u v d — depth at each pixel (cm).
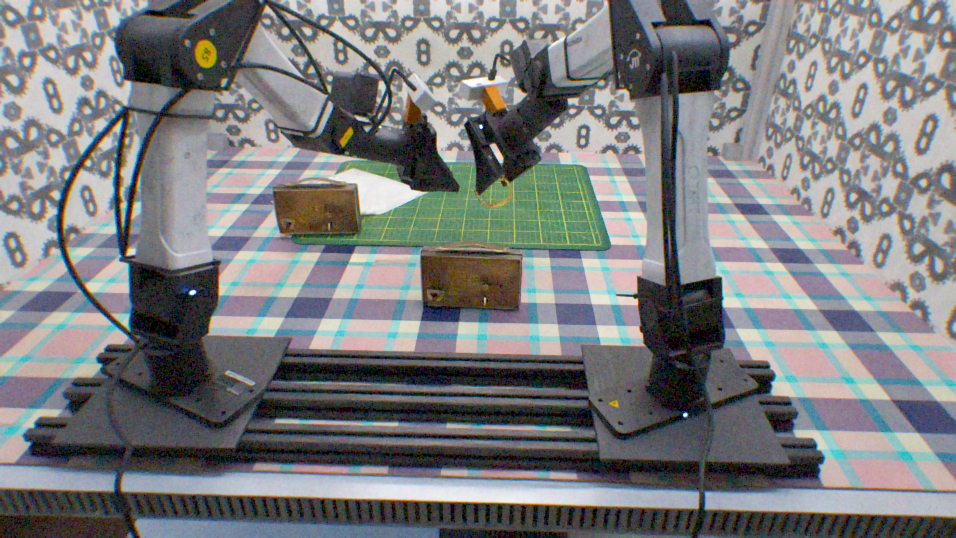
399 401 71.0
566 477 65.3
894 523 63.2
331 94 87.8
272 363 75.9
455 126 155.0
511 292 91.6
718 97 149.5
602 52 69.2
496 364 77.1
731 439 65.4
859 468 66.8
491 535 123.3
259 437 65.8
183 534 130.2
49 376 78.8
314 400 71.2
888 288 100.1
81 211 114.9
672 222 54.7
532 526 64.9
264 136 157.7
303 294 96.7
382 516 64.9
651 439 65.3
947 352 85.2
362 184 136.4
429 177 94.8
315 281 100.2
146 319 69.6
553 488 64.4
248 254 108.1
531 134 92.7
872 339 87.7
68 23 110.4
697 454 63.5
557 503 62.7
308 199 110.9
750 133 149.7
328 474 65.8
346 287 98.7
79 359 81.9
